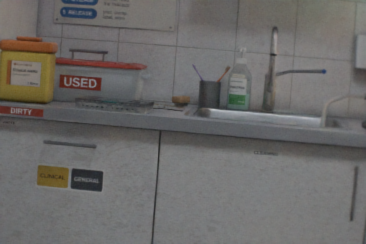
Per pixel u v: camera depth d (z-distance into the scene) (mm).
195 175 2725
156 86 3317
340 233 2684
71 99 2986
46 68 2807
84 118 2734
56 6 3338
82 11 3328
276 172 2695
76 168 2767
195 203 2731
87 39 3338
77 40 3341
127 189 2753
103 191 2762
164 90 3315
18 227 2803
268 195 2703
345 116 3235
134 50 3318
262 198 2705
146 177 2743
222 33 3275
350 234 2680
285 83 3260
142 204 2751
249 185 2707
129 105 2759
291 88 3260
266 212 2707
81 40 3339
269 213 2706
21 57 2808
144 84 3322
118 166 2752
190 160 2724
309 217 2692
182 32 3292
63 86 2982
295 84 3256
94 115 2730
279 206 2701
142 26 3305
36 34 3358
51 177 2779
